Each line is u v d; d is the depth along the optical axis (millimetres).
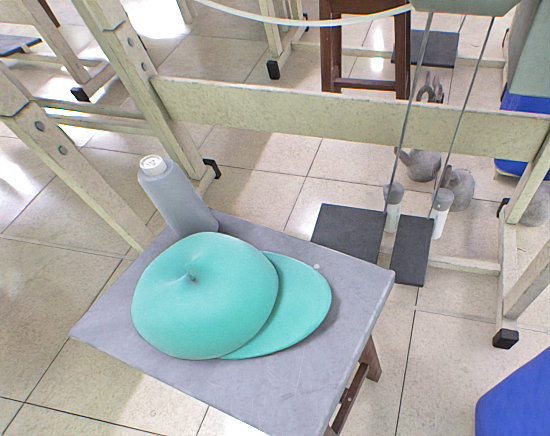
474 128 753
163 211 379
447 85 1414
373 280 408
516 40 515
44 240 1047
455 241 1013
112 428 771
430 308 905
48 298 944
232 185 1149
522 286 719
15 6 1153
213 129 1301
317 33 1656
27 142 611
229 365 360
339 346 368
